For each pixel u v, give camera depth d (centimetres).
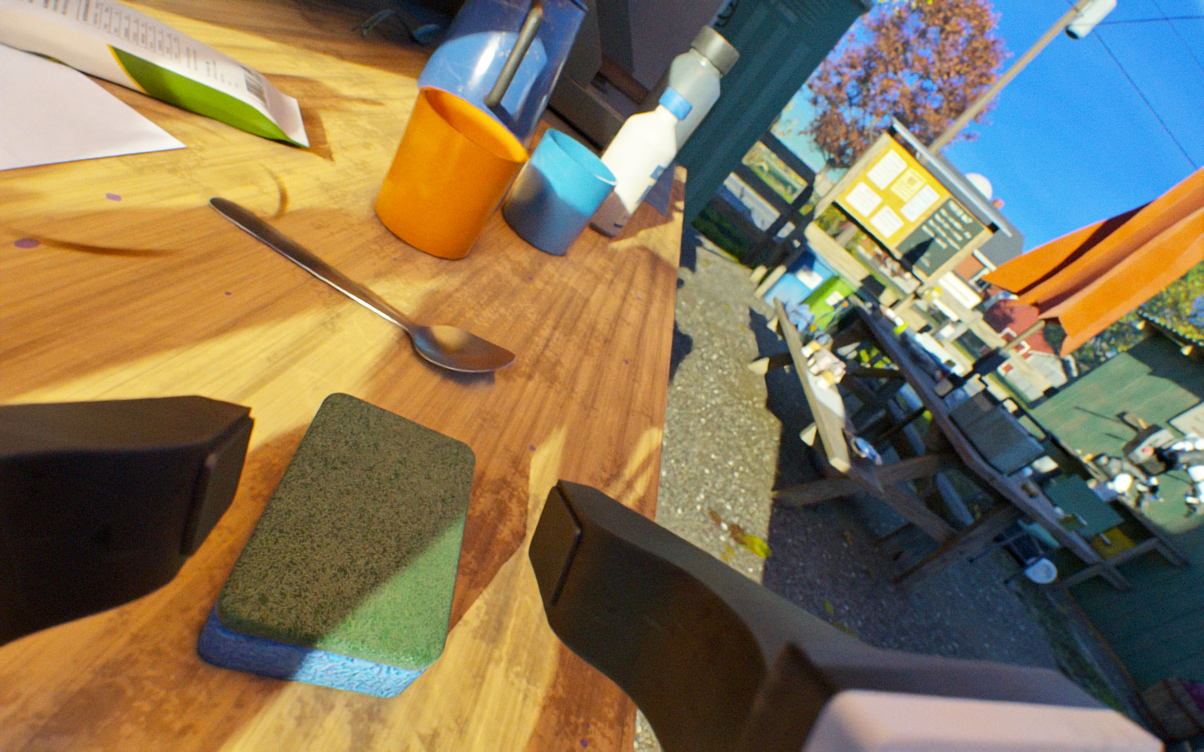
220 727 14.3
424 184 34.4
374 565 16.6
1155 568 419.3
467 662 19.6
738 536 201.6
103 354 19.2
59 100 26.3
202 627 15.5
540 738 19.2
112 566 6.1
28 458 5.0
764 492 241.5
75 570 5.8
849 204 515.7
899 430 287.5
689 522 189.3
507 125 62.1
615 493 31.9
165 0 40.1
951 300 571.3
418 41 74.9
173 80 30.4
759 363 352.0
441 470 20.9
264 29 47.4
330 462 18.2
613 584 8.4
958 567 335.5
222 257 25.9
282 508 16.1
